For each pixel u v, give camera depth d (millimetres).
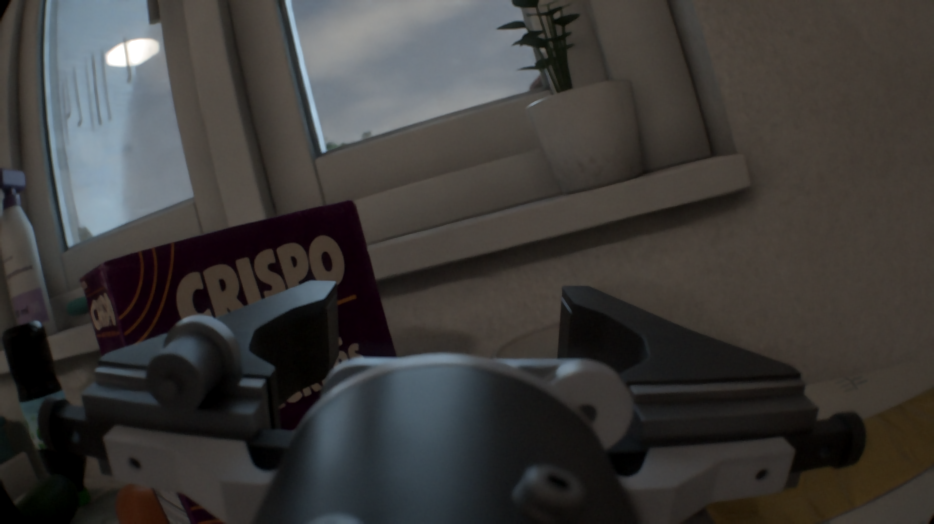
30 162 752
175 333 112
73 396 648
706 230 512
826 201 490
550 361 101
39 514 399
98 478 661
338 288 347
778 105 487
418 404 76
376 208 642
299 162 682
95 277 253
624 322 160
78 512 487
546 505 54
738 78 490
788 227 499
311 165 680
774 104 488
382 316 370
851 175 483
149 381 101
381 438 68
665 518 97
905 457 262
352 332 349
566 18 505
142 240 729
